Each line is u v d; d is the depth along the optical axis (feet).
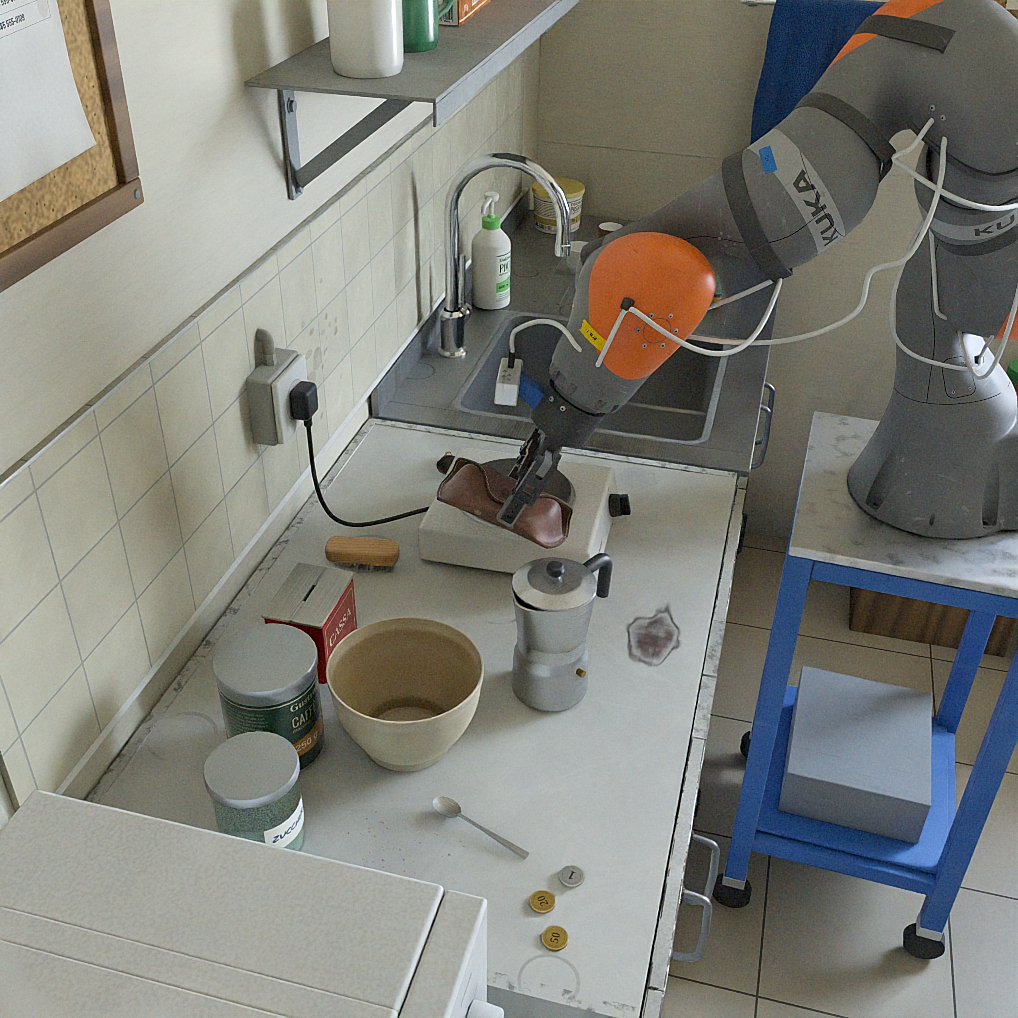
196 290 3.919
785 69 7.579
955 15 3.598
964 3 3.618
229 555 4.445
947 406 5.070
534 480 4.083
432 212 6.258
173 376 3.803
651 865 3.544
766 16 7.678
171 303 3.771
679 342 3.785
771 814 6.469
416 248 6.087
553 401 4.084
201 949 2.391
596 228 8.155
